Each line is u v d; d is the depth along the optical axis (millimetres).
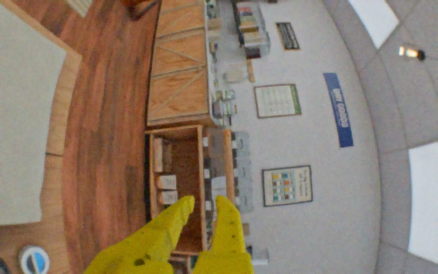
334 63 2173
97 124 1250
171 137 2218
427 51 702
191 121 1930
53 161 231
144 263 52
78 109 1056
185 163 2316
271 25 2511
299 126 2130
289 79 2276
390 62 1300
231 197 1873
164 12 2336
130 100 1731
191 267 1674
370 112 1905
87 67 1127
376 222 1614
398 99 1297
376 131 1806
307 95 2181
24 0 475
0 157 117
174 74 2024
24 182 147
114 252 61
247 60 2461
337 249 1690
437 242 559
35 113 171
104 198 1237
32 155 165
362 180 1797
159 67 2106
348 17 1855
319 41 2288
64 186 883
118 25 1472
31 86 162
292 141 2115
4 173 120
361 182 1795
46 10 660
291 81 2265
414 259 800
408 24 823
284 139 2142
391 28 1089
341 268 1604
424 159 935
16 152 141
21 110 150
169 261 1900
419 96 956
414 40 825
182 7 2280
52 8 701
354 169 1855
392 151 1478
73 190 951
